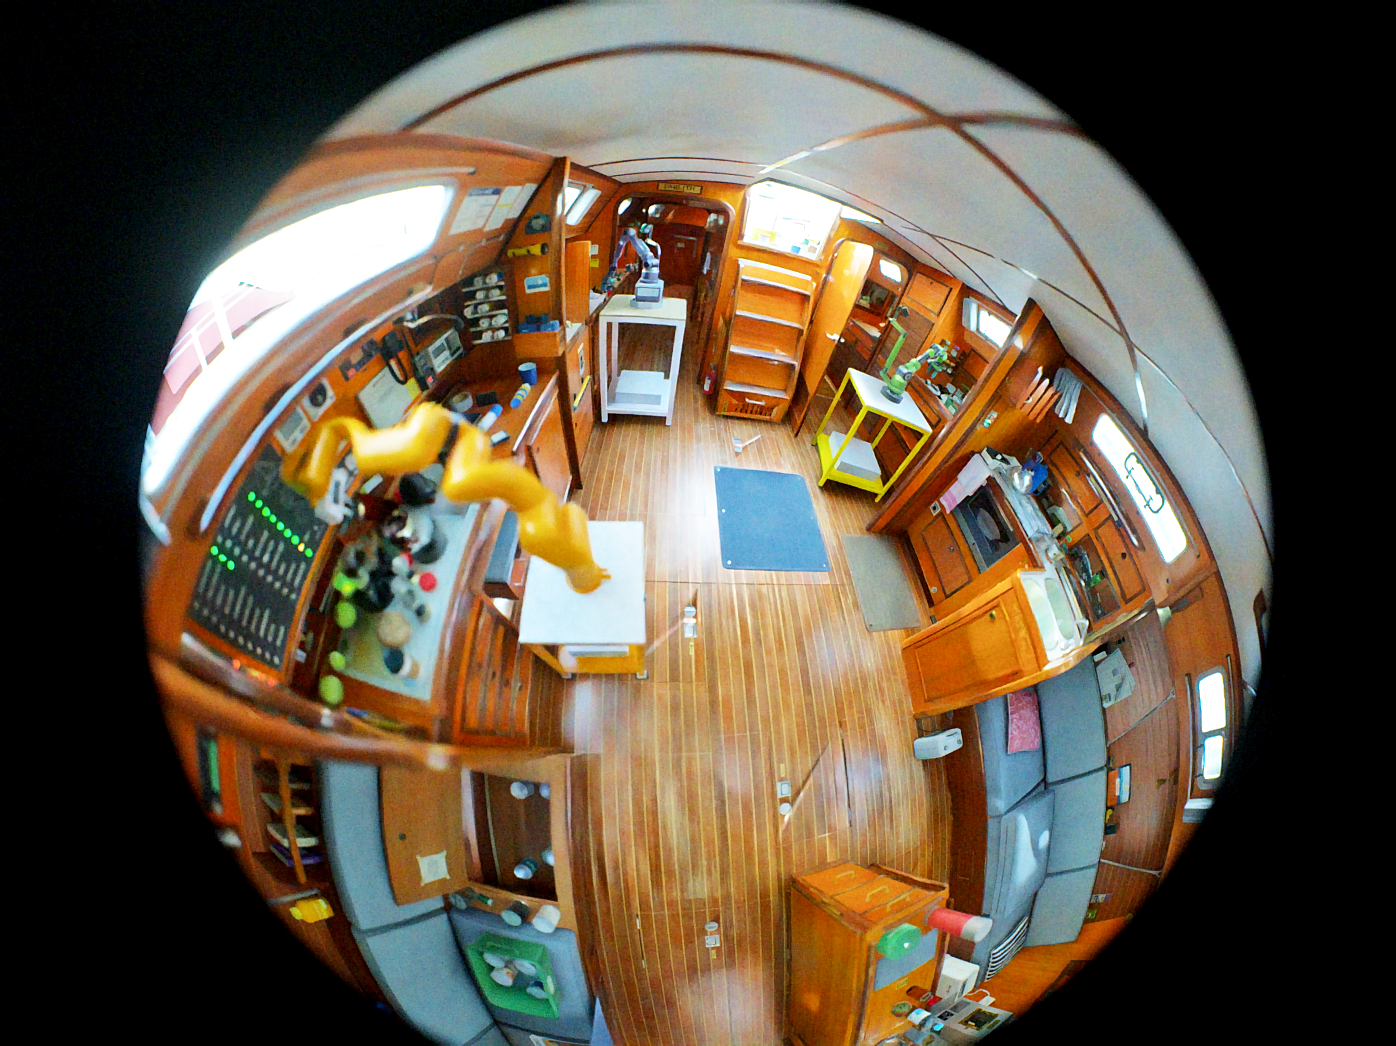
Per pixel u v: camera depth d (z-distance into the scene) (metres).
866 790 1.274
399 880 0.290
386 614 0.536
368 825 0.334
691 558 1.876
